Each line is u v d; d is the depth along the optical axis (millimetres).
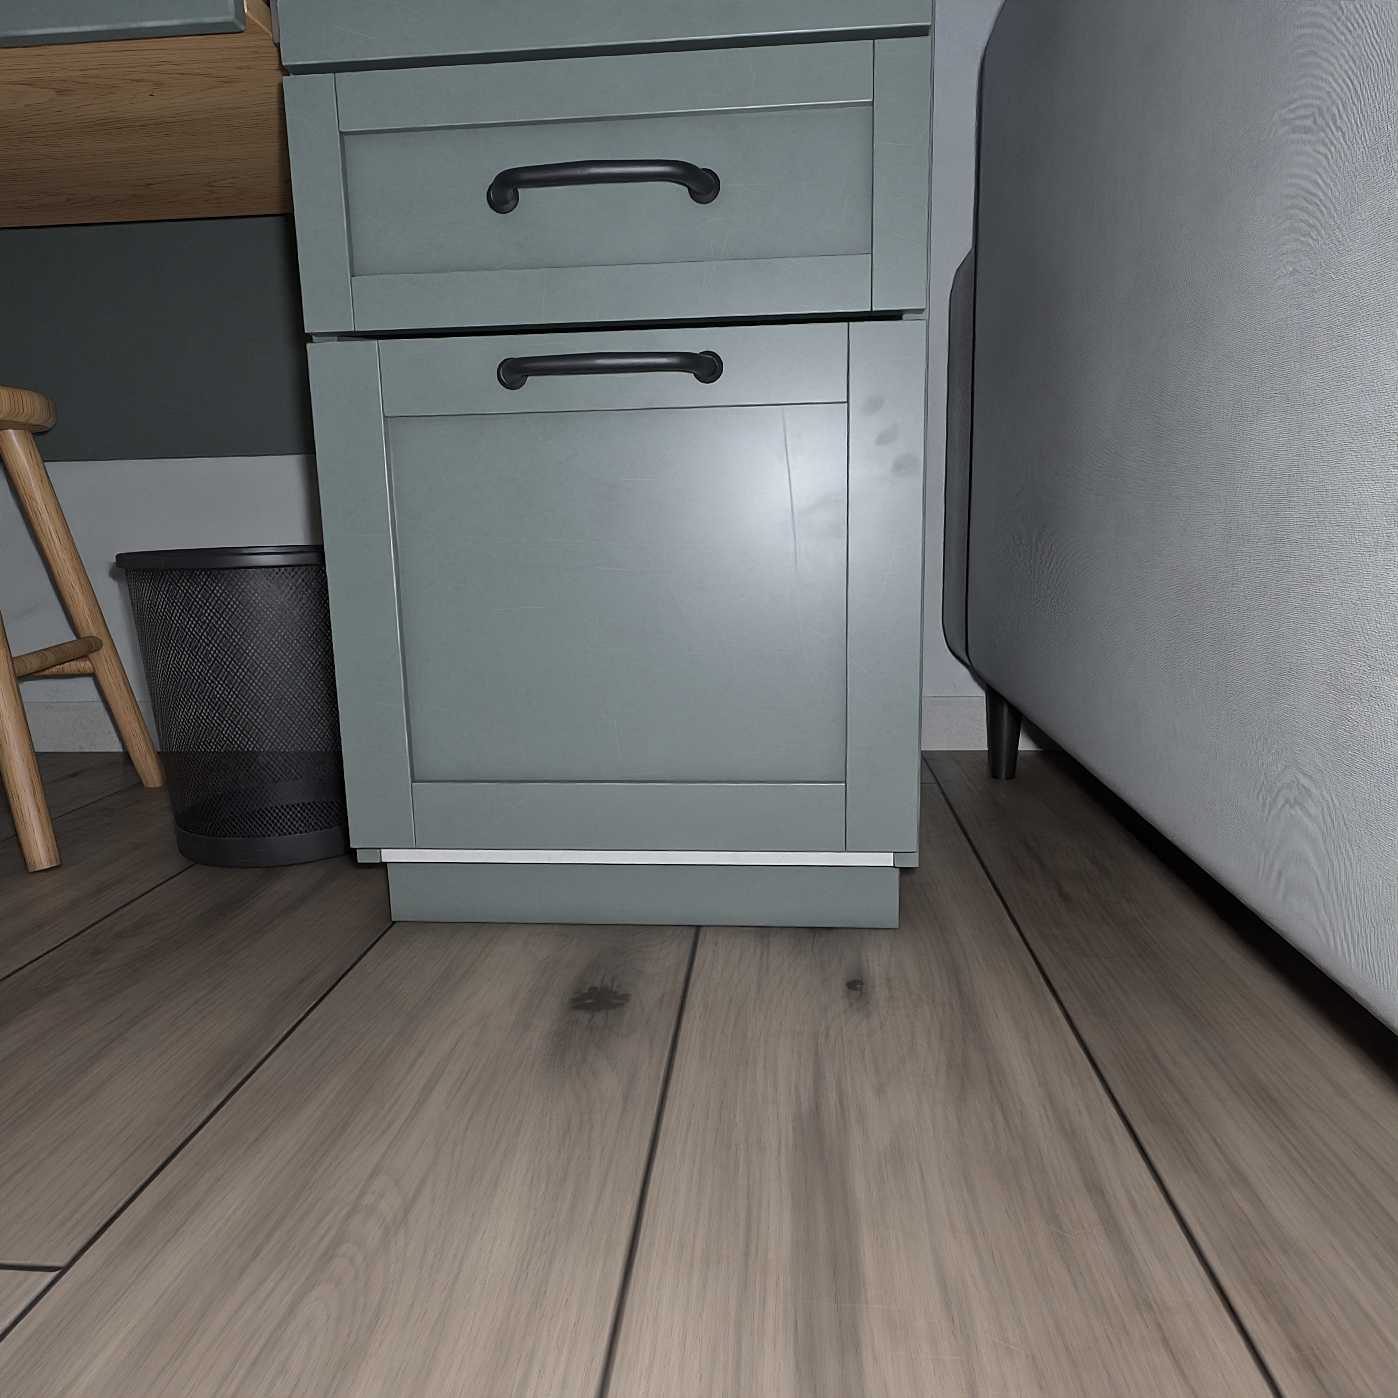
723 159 648
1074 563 657
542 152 657
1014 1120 531
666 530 694
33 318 1290
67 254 1272
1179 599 482
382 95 651
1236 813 427
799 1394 370
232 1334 403
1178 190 485
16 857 990
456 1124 539
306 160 662
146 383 1293
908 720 696
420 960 739
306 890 884
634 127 649
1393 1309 402
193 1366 388
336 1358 390
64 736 1446
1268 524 393
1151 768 523
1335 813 347
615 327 776
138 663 1431
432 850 767
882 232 641
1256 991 665
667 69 634
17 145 878
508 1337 398
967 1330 397
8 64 724
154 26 649
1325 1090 552
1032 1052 597
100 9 648
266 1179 497
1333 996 656
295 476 1363
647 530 695
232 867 945
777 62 628
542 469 694
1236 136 421
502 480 698
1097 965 707
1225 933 755
